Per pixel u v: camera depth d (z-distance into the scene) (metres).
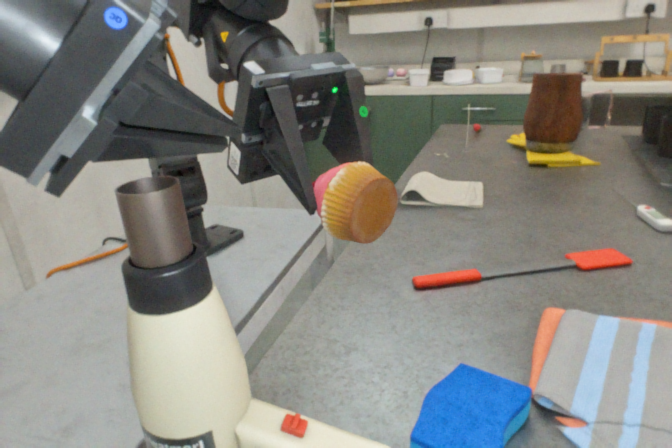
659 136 1.011
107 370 0.497
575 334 0.454
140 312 0.260
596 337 0.456
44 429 0.424
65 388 0.474
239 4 0.383
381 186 0.363
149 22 0.187
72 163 0.212
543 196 0.880
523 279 0.604
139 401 0.277
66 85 0.194
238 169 0.456
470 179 1.001
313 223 0.847
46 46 0.188
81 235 1.441
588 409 0.384
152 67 0.257
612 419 0.373
